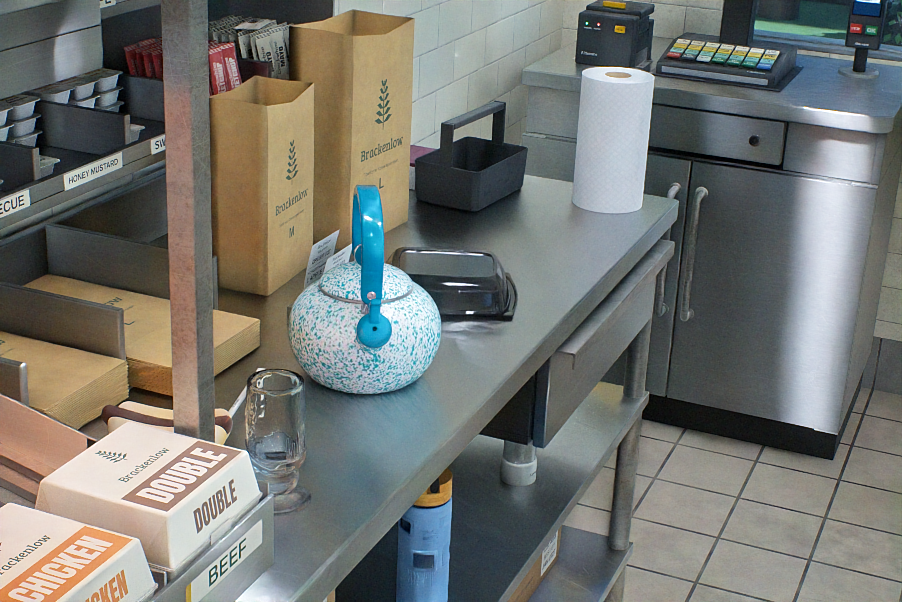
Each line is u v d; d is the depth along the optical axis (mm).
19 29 978
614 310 2242
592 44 3600
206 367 1150
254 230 2059
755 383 3590
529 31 3861
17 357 1728
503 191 2557
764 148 3380
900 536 3329
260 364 1864
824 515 3405
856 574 3168
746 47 3571
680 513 3382
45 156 1826
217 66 2133
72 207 2135
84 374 1690
